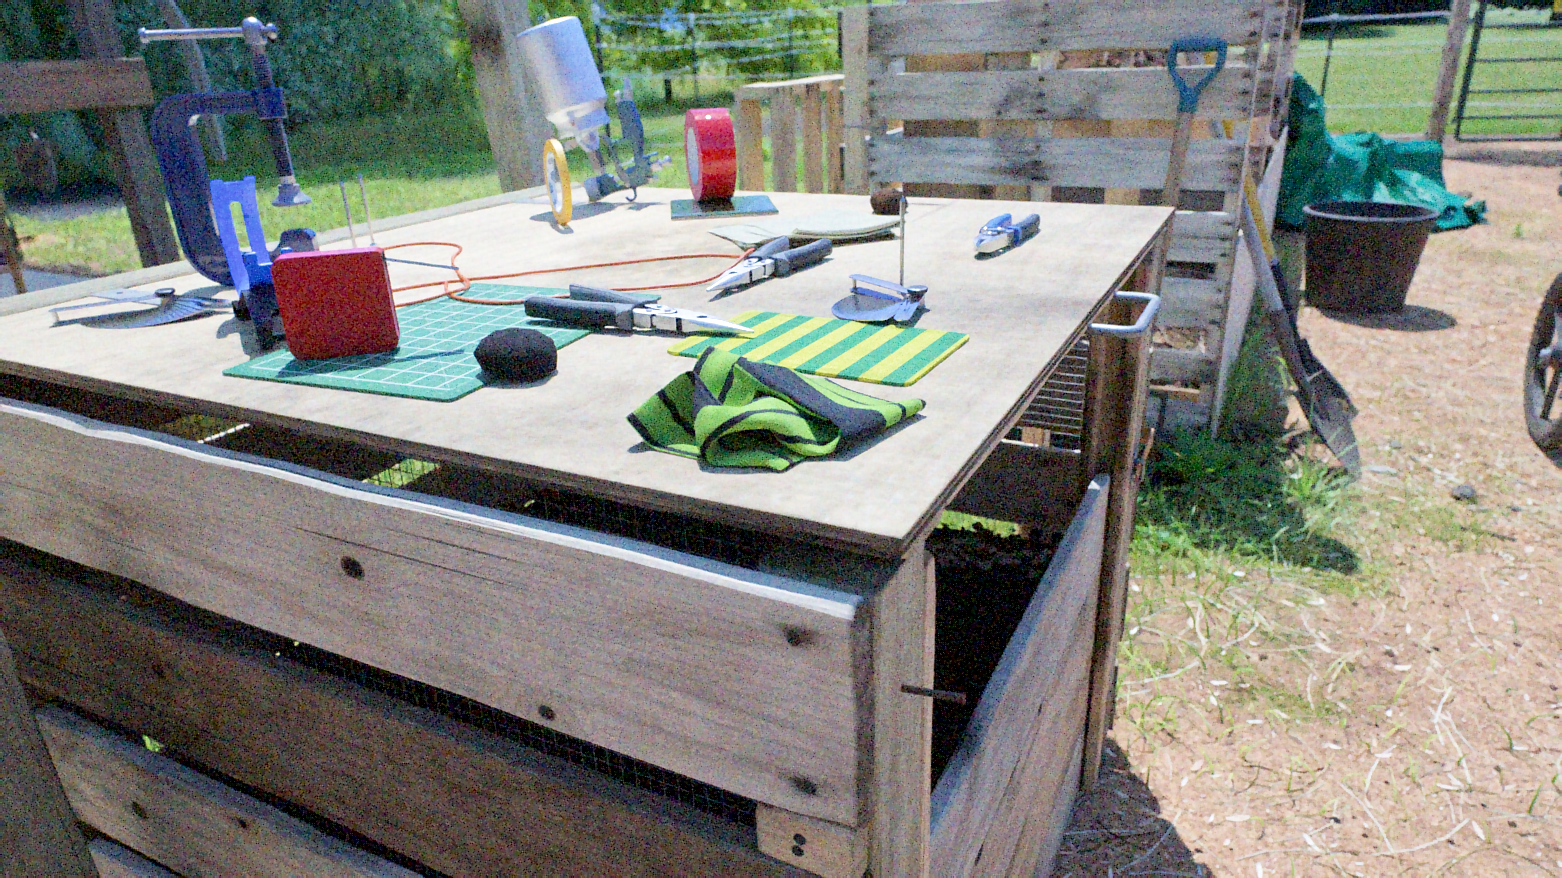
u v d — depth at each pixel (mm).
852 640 470
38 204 8904
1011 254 1040
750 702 517
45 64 2905
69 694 939
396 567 621
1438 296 4244
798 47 18964
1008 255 1036
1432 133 8446
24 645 948
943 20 2624
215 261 1025
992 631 1186
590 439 590
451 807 692
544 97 1414
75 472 774
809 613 476
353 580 648
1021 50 2560
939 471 528
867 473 529
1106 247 1056
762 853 559
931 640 575
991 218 1248
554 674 585
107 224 7540
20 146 3059
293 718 752
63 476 786
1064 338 748
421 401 666
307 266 733
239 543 698
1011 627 1234
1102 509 1337
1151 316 844
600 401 653
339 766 746
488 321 848
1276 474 2415
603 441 586
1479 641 1894
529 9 14462
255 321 783
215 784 891
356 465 1402
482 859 698
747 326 802
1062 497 1550
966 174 2742
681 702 542
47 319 925
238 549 702
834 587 491
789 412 562
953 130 2785
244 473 662
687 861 589
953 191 2838
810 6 19847
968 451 552
